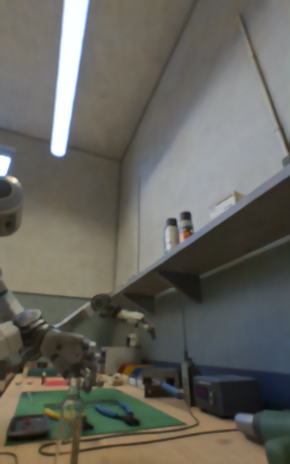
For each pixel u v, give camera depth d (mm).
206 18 1580
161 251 1615
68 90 1680
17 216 792
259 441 452
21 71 2245
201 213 1241
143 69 2222
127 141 3003
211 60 1417
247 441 451
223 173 1123
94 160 3157
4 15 1872
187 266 1004
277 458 295
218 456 387
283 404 637
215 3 1497
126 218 2583
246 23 1154
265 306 784
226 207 774
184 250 843
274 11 987
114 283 2569
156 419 573
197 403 670
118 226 2855
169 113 1920
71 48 1441
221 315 970
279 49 923
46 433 473
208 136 1304
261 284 814
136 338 1659
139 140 2640
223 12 1382
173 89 1928
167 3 1797
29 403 722
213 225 686
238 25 1215
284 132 833
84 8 1291
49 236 2515
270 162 869
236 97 1127
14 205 722
